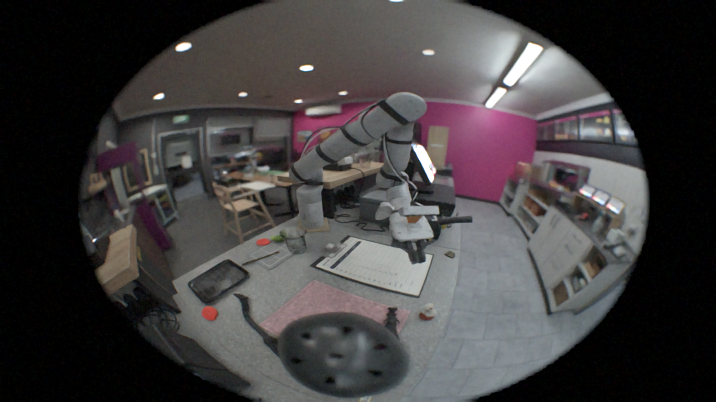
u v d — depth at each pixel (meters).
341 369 0.087
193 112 1.868
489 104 2.192
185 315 0.158
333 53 1.091
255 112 3.307
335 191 0.832
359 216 0.789
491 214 2.811
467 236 2.074
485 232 2.158
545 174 2.027
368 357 0.114
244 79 1.430
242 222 2.213
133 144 0.532
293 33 0.523
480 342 0.538
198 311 0.196
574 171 1.791
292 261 0.486
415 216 0.410
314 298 0.345
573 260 0.622
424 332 0.240
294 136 4.855
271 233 0.635
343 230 0.698
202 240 1.608
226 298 0.280
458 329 0.731
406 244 0.409
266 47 0.688
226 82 1.325
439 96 2.631
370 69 1.628
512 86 1.163
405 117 0.332
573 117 0.802
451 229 0.719
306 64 1.348
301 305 0.315
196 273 0.330
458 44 0.606
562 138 1.288
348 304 0.334
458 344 0.579
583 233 0.617
